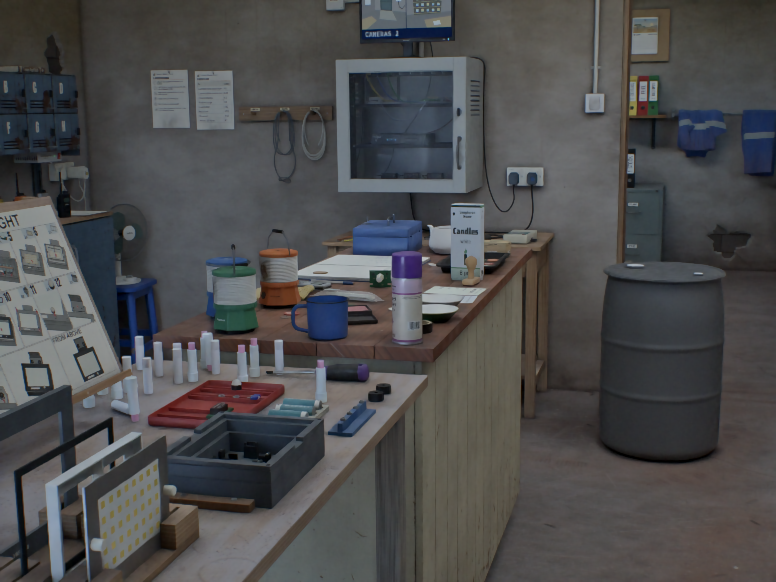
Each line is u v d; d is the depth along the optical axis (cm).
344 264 307.1
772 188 867.5
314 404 174.0
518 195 508.9
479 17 499.2
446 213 519.8
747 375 542.6
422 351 203.8
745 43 853.8
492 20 497.8
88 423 170.6
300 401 174.9
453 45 504.7
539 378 514.9
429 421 214.9
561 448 430.2
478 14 499.0
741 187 873.8
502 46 498.7
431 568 222.0
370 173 480.6
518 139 504.2
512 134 504.6
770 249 876.2
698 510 362.7
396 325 206.9
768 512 360.1
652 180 891.7
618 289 411.2
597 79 488.0
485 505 288.7
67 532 122.3
